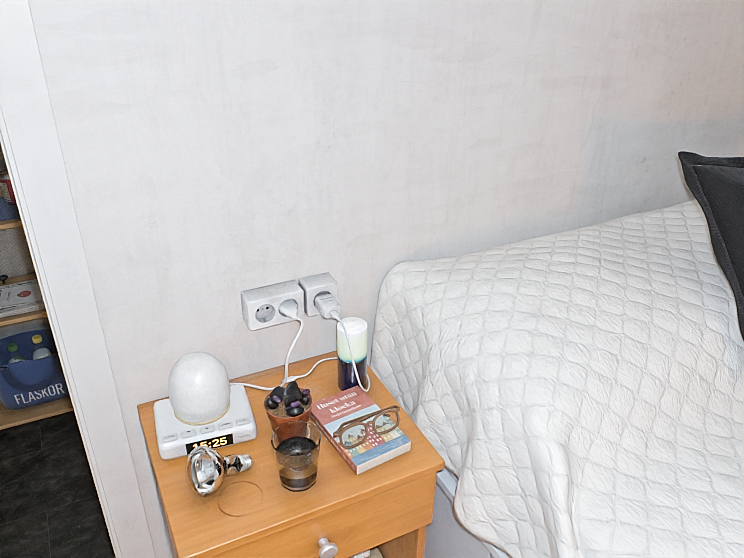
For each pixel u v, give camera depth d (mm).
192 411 1096
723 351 1101
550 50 1290
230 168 1102
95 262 1071
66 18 894
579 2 1269
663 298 1147
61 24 894
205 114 1041
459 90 1237
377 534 1135
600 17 1309
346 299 1347
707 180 1147
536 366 1015
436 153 1280
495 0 1183
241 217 1154
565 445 951
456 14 1161
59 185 983
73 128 962
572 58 1324
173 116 1020
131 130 1001
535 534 1003
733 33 1504
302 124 1125
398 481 1079
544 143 1396
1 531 2031
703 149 1648
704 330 1106
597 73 1373
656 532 870
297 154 1147
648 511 902
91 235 1048
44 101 922
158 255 1116
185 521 994
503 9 1199
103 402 1190
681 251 1325
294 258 1243
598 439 986
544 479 940
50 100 926
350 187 1227
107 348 1152
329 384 1288
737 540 849
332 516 1056
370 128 1188
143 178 1044
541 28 1257
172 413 1142
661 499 921
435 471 1113
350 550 1121
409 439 1126
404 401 1338
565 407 963
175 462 1100
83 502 2138
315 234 1240
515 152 1371
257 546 1008
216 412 1119
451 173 1320
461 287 1207
